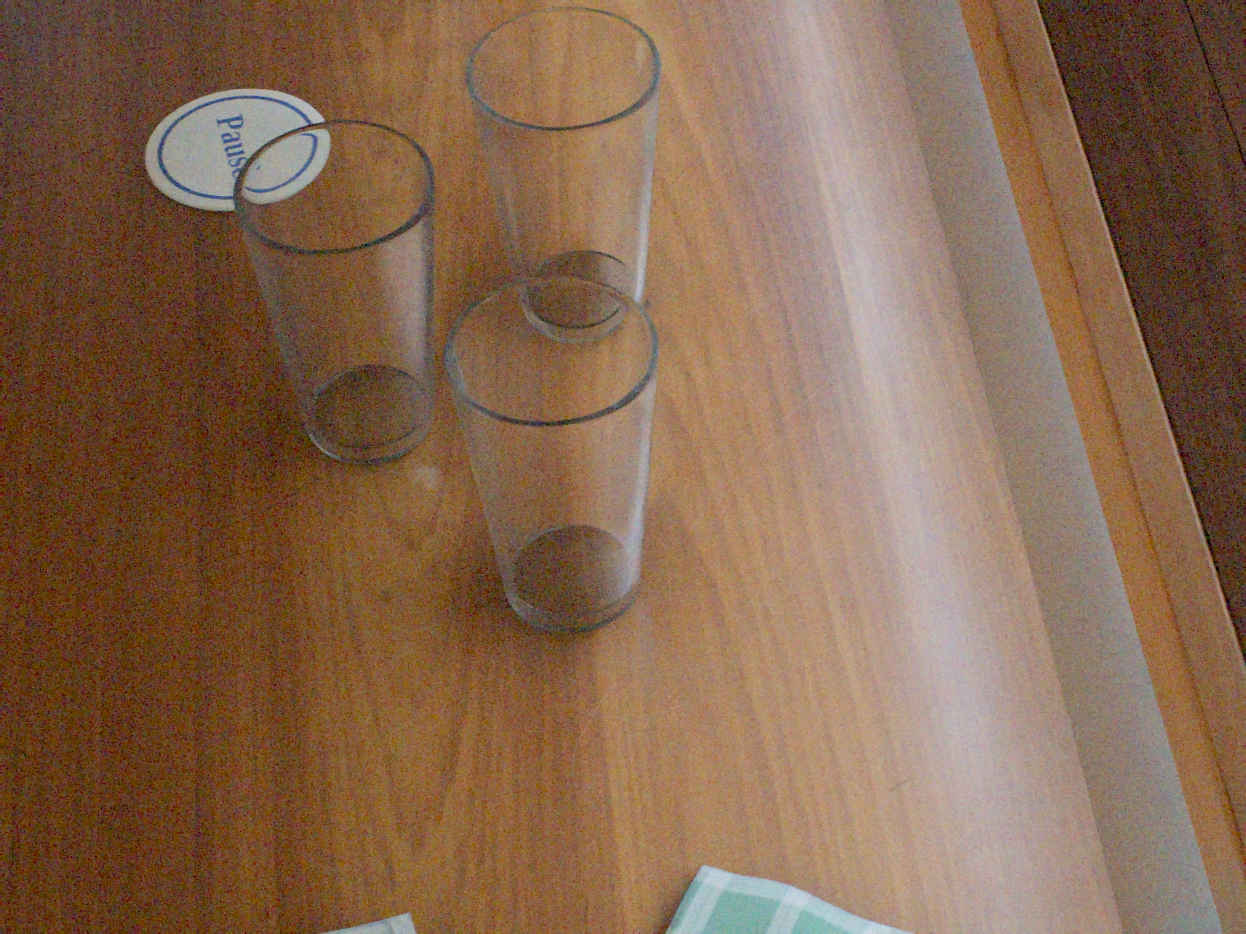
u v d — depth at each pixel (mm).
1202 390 1013
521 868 1239
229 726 1298
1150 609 972
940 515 1362
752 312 1459
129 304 1484
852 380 1424
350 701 1304
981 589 1331
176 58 1616
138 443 1418
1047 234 1085
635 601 1336
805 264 1481
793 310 1459
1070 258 1061
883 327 1448
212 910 1232
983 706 1285
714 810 1254
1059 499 1245
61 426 1428
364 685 1310
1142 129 1107
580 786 1266
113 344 1465
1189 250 1061
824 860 1234
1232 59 1132
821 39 1601
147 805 1270
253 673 1317
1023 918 1210
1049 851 1232
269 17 1636
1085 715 1237
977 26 1190
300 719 1298
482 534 1368
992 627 1315
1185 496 980
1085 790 1252
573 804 1260
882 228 1496
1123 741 1161
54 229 1525
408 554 1361
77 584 1358
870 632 1317
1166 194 1081
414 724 1294
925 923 1211
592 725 1288
